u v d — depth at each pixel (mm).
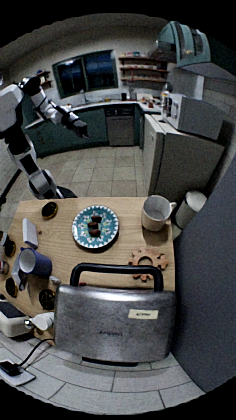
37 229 422
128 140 1914
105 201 461
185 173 857
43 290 287
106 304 190
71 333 150
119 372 104
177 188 1021
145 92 1368
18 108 317
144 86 1254
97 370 108
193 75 436
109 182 1562
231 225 131
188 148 657
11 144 474
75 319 171
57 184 1658
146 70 925
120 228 400
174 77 779
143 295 198
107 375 90
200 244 230
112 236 367
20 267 253
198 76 387
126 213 427
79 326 162
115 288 302
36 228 424
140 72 994
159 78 992
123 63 845
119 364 111
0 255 1103
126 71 1005
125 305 186
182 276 298
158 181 979
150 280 305
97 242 366
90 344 136
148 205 395
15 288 280
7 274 317
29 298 276
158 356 105
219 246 159
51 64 660
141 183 1511
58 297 198
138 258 332
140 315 171
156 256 329
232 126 395
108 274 326
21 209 489
